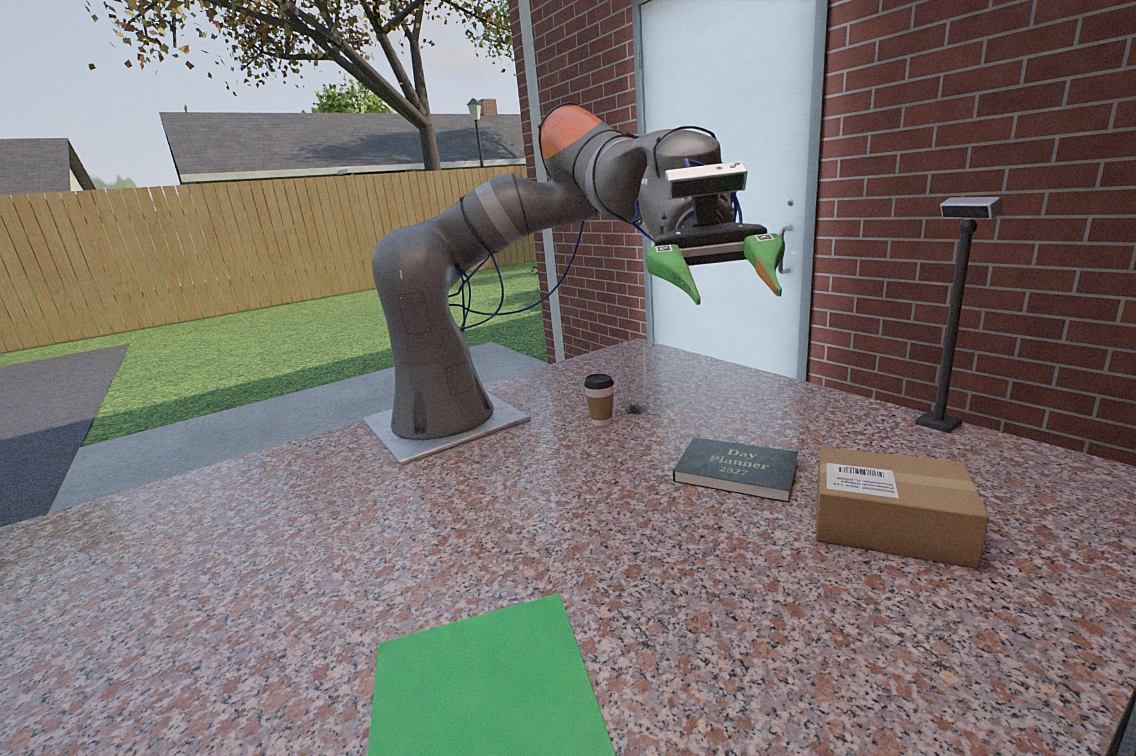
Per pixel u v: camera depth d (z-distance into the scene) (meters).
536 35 3.219
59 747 0.542
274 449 1.191
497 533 0.823
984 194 1.635
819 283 2.149
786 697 0.526
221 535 0.883
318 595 0.724
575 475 0.970
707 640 0.599
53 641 0.685
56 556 0.866
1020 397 1.695
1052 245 1.537
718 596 0.660
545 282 3.873
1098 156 1.415
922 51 1.670
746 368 1.427
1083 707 0.492
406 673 0.585
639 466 0.981
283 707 0.564
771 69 2.084
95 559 0.849
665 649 0.592
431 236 1.091
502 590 0.703
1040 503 0.779
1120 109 1.361
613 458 1.018
